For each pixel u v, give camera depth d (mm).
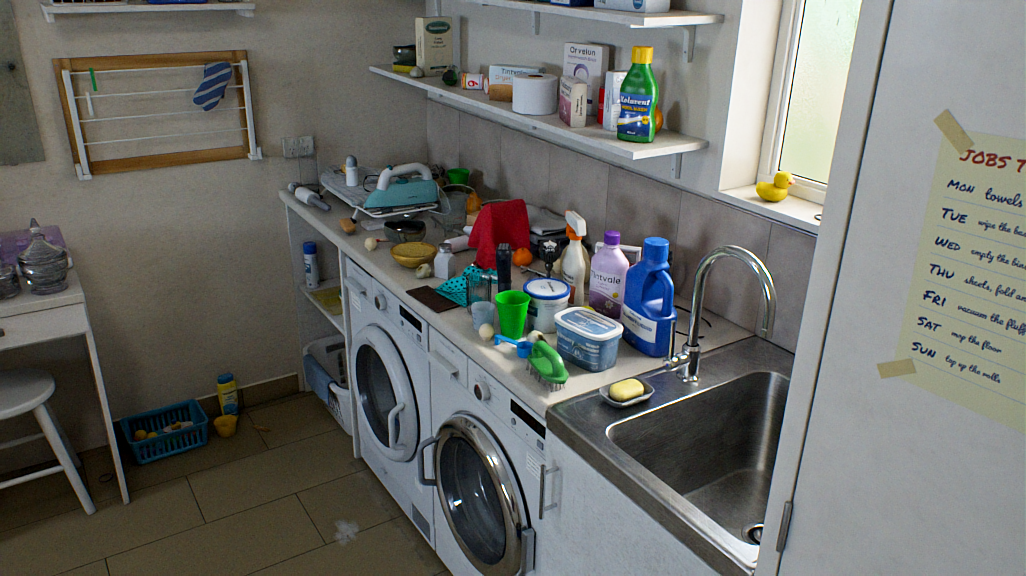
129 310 2858
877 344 950
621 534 1501
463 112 2973
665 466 1724
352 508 2685
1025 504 839
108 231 2725
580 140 2005
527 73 2273
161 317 2931
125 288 2823
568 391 1694
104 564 2420
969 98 802
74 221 2655
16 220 2560
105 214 2701
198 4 2473
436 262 2232
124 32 2542
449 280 2183
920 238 877
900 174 881
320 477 2836
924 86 838
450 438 2089
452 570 2385
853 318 971
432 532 2463
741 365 1821
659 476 1723
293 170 3011
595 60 2170
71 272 2477
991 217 807
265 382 3252
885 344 941
